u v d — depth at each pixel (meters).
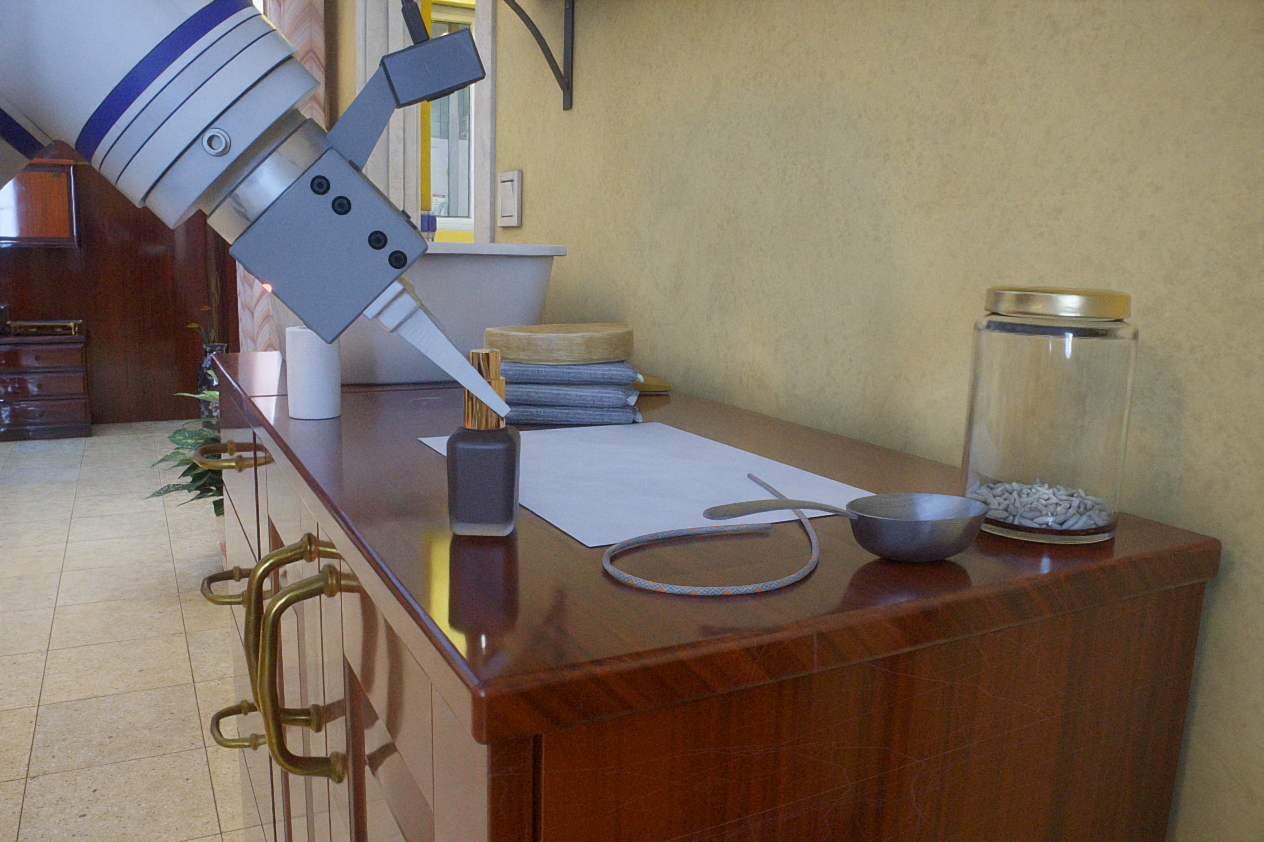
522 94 1.416
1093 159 0.592
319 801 0.701
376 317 0.439
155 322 5.465
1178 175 0.543
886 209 0.760
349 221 0.415
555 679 0.335
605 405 0.799
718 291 0.981
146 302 5.426
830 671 0.405
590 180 1.229
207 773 1.861
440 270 1.008
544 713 0.335
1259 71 0.497
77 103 0.373
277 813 0.963
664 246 1.073
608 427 0.801
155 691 2.197
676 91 1.031
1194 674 0.550
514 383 0.810
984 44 0.662
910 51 0.725
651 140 1.085
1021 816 0.484
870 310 0.783
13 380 4.809
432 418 0.826
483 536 0.491
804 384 0.865
